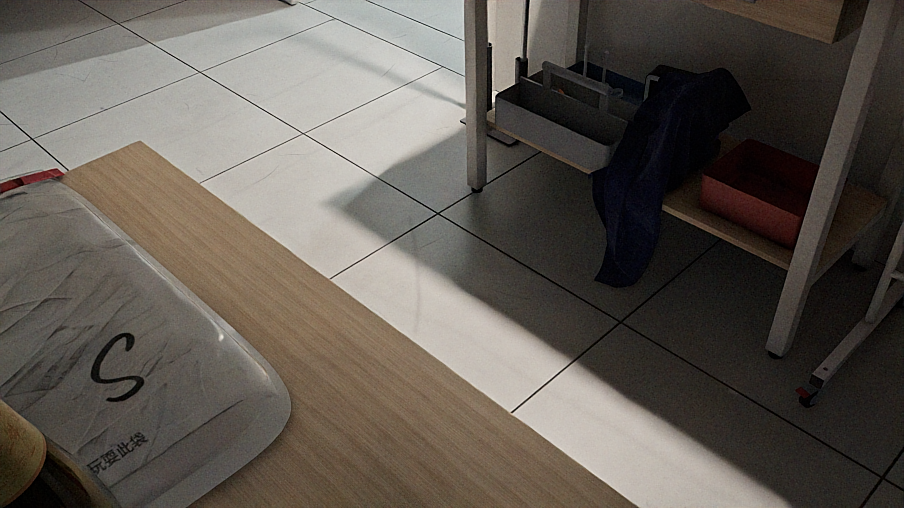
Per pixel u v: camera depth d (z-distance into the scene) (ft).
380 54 9.780
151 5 11.103
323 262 6.876
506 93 7.013
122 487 1.863
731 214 5.902
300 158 8.103
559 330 6.186
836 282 6.499
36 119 8.847
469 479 1.899
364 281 6.678
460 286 6.596
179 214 2.721
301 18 10.634
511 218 7.260
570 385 5.771
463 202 7.463
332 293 2.401
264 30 10.390
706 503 5.021
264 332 2.286
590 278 6.623
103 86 9.375
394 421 2.035
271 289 2.423
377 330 2.279
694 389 5.709
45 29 10.613
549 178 7.712
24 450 1.170
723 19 6.659
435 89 9.087
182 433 1.975
